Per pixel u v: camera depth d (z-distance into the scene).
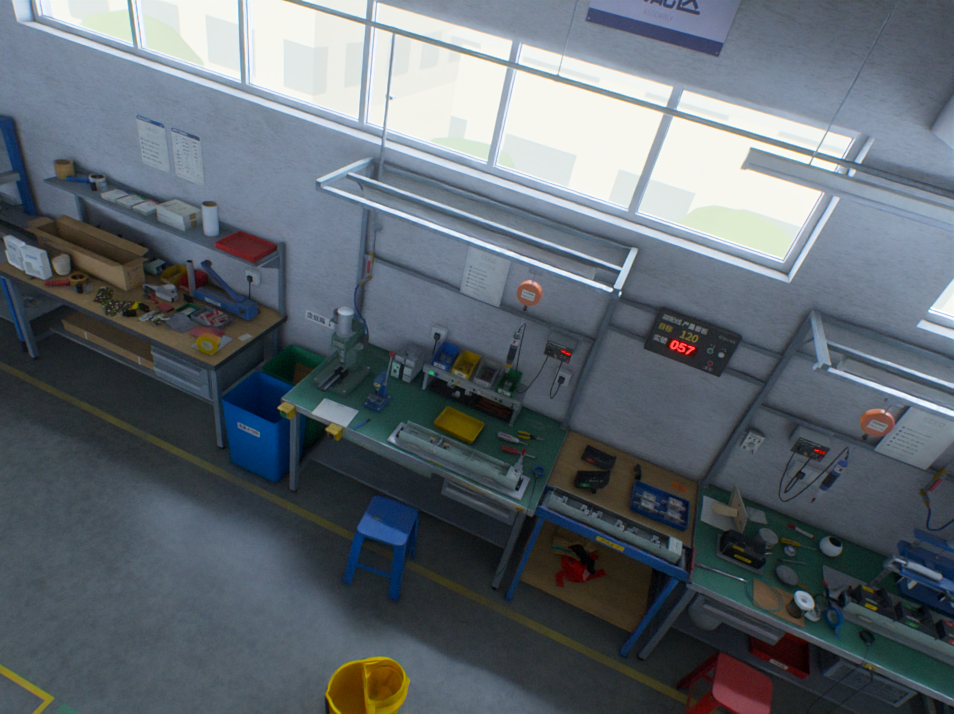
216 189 3.634
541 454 3.297
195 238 3.588
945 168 2.250
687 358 2.977
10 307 4.031
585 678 3.163
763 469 3.208
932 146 2.231
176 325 3.627
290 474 3.649
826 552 3.078
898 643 2.759
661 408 3.251
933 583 2.593
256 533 3.465
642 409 3.300
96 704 2.633
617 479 3.287
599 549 3.598
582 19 2.446
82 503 3.398
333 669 2.947
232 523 3.486
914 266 2.454
